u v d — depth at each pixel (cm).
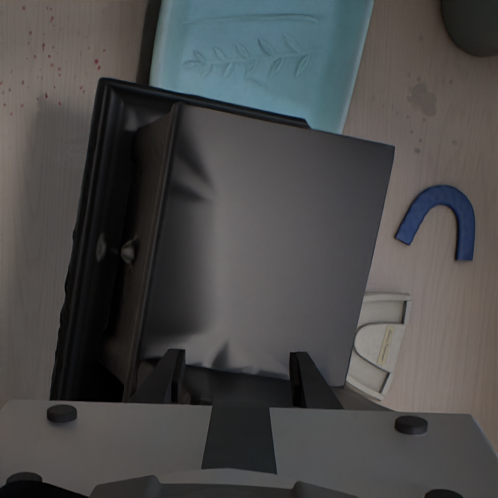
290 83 55.6
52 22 51.5
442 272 62.6
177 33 52.1
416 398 63.9
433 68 59.3
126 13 52.7
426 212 60.9
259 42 54.2
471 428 17.2
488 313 64.4
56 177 53.3
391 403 63.4
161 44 51.2
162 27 51.0
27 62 51.5
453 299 63.3
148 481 9.6
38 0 51.1
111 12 52.4
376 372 61.1
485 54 59.0
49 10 51.4
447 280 62.8
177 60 52.6
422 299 62.5
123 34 52.9
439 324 63.3
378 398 61.2
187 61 52.9
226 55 53.7
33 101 52.1
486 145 61.6
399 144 59.6
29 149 52.5
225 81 54.0
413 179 60.5
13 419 18.0
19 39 51.2
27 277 53.9
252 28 53.9
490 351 65.1
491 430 66.5
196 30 52.7
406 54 58.5
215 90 53.9
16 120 52.0
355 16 55.7
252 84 54.7
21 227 53.3
